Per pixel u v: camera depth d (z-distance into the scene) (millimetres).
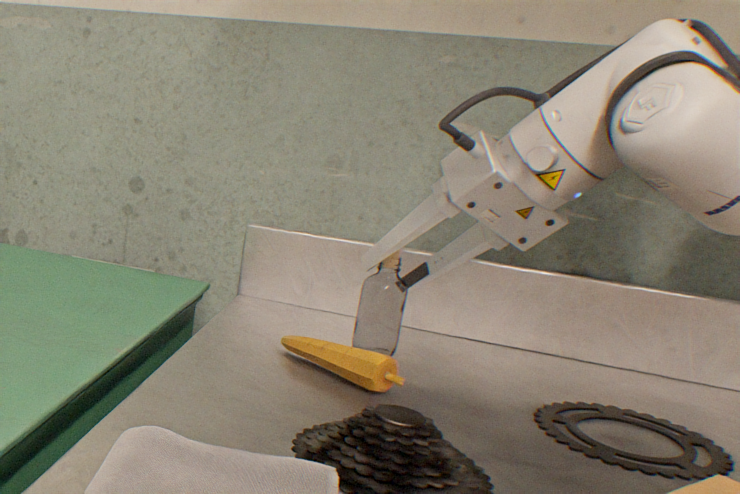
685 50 642
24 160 1130
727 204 634
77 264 1043
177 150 1041
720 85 606
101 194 1095
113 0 1033
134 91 1047
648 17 822
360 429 645
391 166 946
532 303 905
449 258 836
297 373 815
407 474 616
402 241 821
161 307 911
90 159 1091
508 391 808
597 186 870
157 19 1016
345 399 766
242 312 974
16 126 1123
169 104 1033
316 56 952
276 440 682
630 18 828
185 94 1022
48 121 1103
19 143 1127
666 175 627
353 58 937
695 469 677
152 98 1040
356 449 636
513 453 688
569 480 652
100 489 547
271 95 982
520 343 919
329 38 943
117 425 688
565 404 782
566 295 891
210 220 1044
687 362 860
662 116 611
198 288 984
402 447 622
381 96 934
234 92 998
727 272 841
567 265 897
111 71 1053
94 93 1069
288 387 782
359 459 622
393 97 929
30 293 926
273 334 913
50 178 1120
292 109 975
